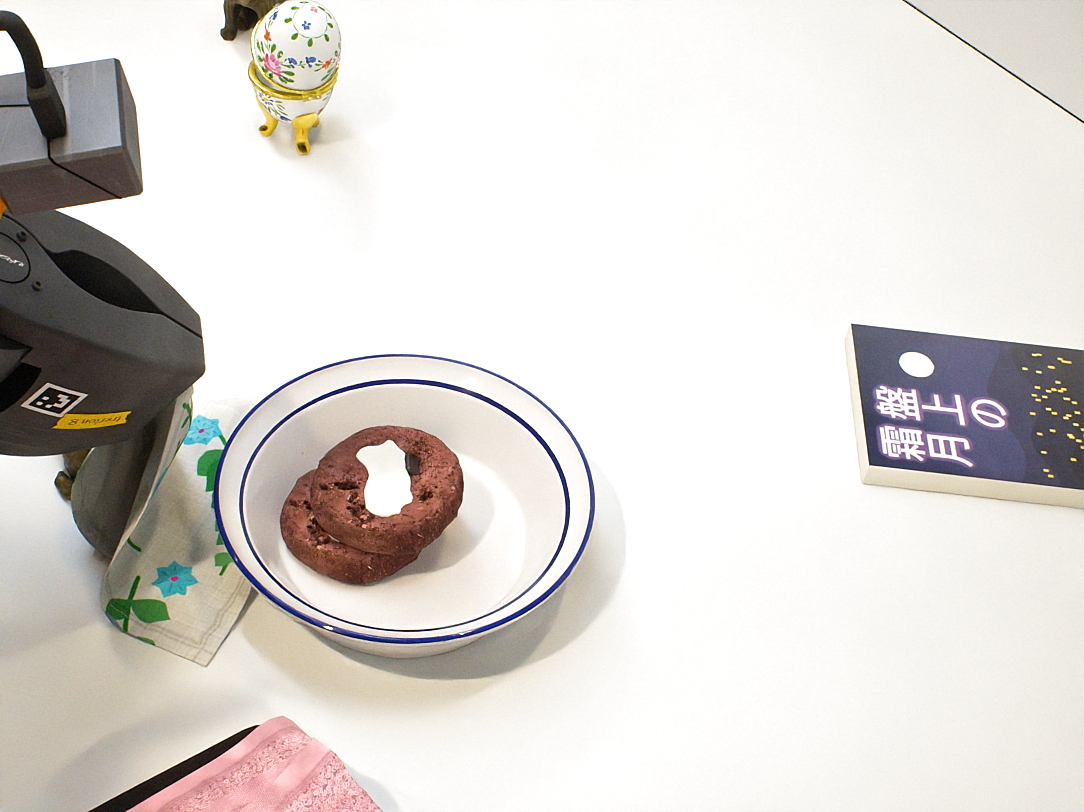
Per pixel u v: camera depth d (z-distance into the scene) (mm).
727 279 920
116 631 697
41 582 712
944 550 786
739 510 790
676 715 697
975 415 837
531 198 955
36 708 665
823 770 686
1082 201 1015
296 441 749
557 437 749
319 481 702
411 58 1050
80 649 688
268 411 740
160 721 667
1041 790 691
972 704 720
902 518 798
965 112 1076
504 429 765
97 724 663
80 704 669
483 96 1028
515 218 940
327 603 705
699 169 996
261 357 831
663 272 918
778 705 707
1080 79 1072
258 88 924
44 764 647
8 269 555
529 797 660
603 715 693
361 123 991
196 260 881
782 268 933
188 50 1028
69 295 572
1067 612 766
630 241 936
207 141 960
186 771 643
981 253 964
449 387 772
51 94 454
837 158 1021
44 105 454
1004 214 996
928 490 813
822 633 739
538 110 1023
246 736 653
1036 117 1081
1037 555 790
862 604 755
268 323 850
